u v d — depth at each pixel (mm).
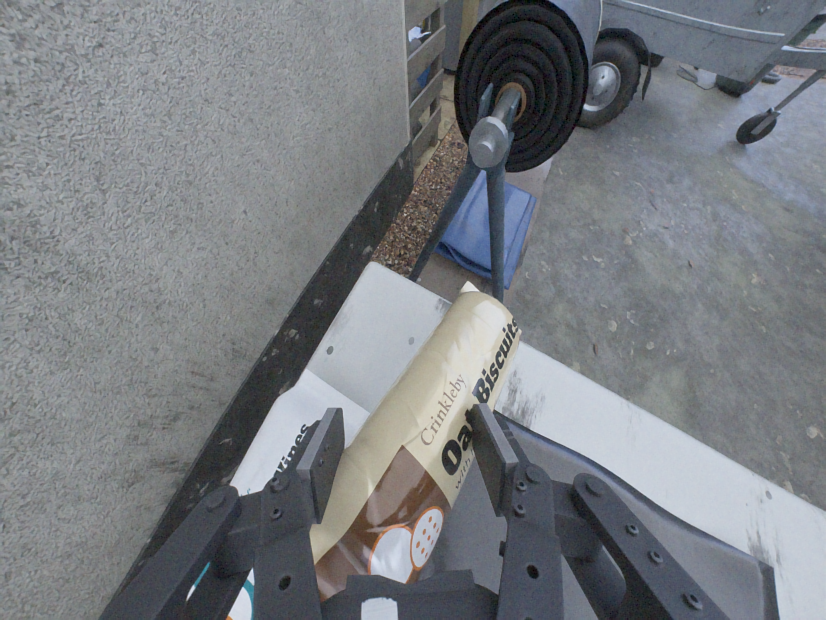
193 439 607
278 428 189
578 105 294
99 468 406
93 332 345
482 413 103
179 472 593
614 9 1179
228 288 567
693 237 1198
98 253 323
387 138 975
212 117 406
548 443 217
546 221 1270
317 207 757
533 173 1055
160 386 482
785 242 1165
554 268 1150
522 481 67
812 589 160
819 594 159
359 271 1157
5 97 214
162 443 524
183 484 605
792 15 901
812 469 744
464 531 194
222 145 441
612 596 54
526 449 216
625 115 1679
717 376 903
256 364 735
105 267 336
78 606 437
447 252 890
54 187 260
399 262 1201
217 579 58
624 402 228
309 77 555
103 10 245
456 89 371
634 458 207
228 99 418
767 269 1099
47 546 362
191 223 440
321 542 91
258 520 62
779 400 844
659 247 1178
